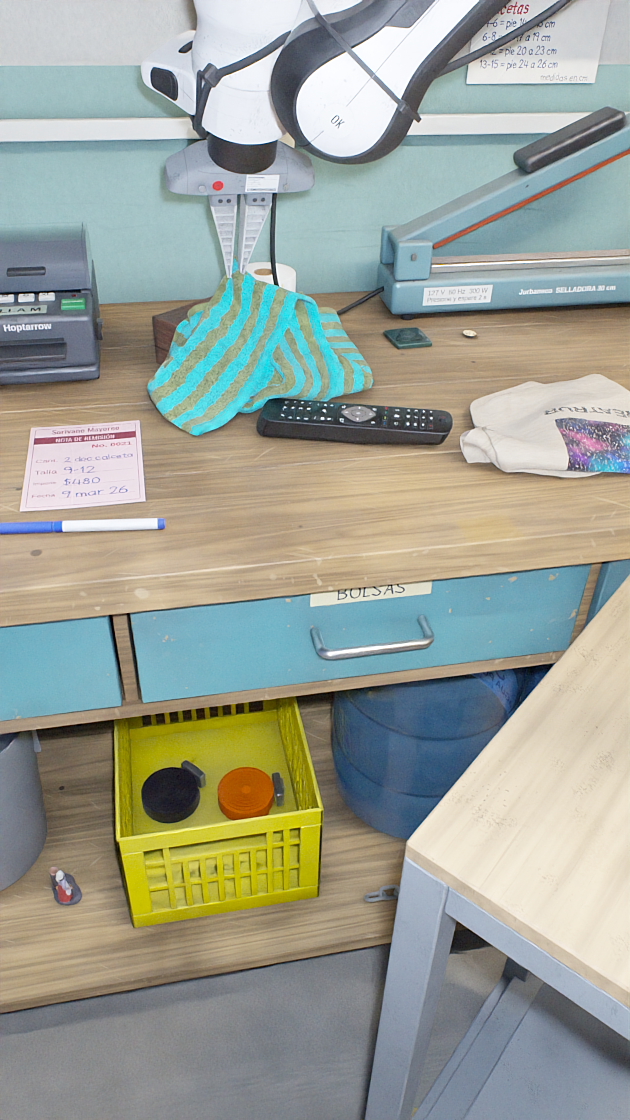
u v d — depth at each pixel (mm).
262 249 1116
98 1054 1199
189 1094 1160
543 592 788
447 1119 1010
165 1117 1138
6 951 1125
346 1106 1153
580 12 1017
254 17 604
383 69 542
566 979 492
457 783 566
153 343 1009
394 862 1244
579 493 763
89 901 1185
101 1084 1168
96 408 873
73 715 769
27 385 912
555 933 483
